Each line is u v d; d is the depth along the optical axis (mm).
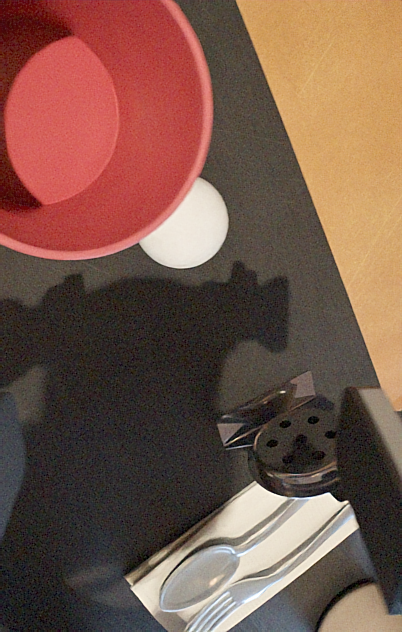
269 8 561
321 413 305
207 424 307
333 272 313
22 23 206
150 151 191
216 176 264
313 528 369
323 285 312
